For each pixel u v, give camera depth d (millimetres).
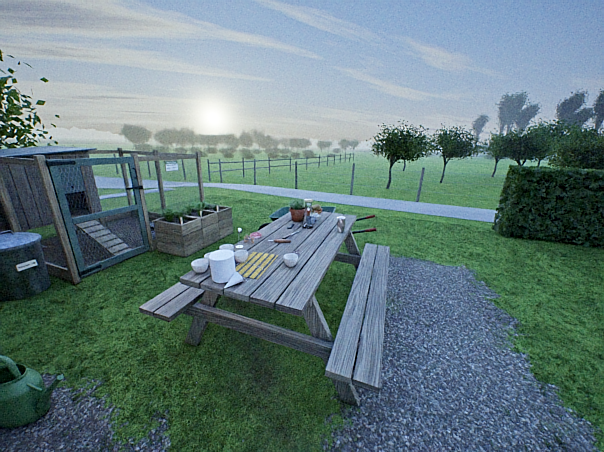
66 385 1493
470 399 1497
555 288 2761
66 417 1323
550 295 2622
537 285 2810
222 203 6004
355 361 1292
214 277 1277
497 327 2117
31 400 1267
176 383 1530
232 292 1212
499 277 2957
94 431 1265
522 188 4073
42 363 1631
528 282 2868
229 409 1392
